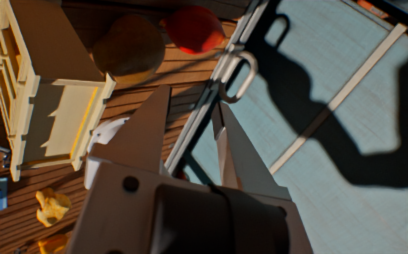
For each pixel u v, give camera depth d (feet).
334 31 1.749
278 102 2.224
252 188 0.382
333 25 1.745
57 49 0.567
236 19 1.466
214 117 0.595
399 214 1.630
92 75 0.572
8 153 1.057
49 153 0.643
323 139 1.977
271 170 2.412
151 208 0.259
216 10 1.296
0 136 1.000
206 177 3.894
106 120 1.399
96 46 0.897
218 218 0.230
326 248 2.102
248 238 0.221
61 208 1.402
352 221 1.894
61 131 0.616
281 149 2.290
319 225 2.123
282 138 2.261
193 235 0.212
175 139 2.137
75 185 1.675
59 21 0.682
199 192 0.258
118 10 0.957
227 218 0.233
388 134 1.610
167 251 0.202
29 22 0.584
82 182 1.711
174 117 1.857
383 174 1.673
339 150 1.893
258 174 0.431
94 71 0.590
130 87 1.340
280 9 2.024
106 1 0.944
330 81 1.850
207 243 0.214
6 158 1.066
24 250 1.823
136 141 0.382
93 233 0.212
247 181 0.391
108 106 1.336
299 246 0.288
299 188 2.218
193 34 1.038
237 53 1.640
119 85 1.266
